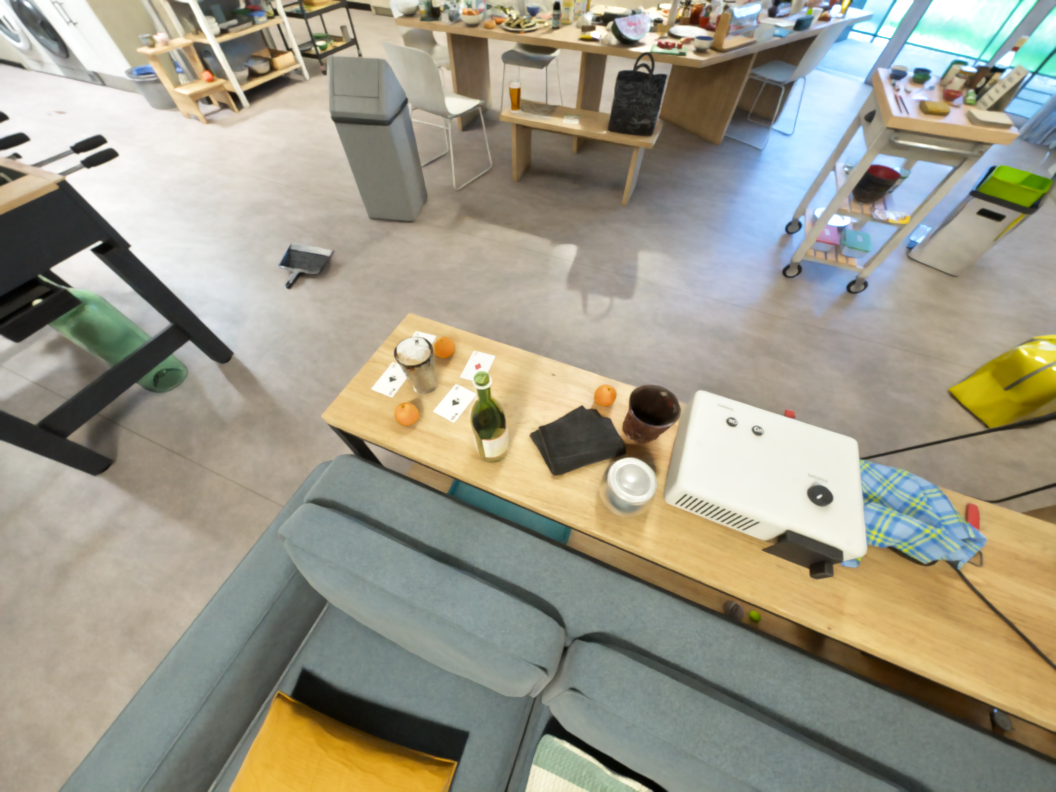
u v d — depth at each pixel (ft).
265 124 11.526
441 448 2.543
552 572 2.237
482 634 1.931
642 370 6.268
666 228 8.608
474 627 1.946
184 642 2.461
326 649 2.896
